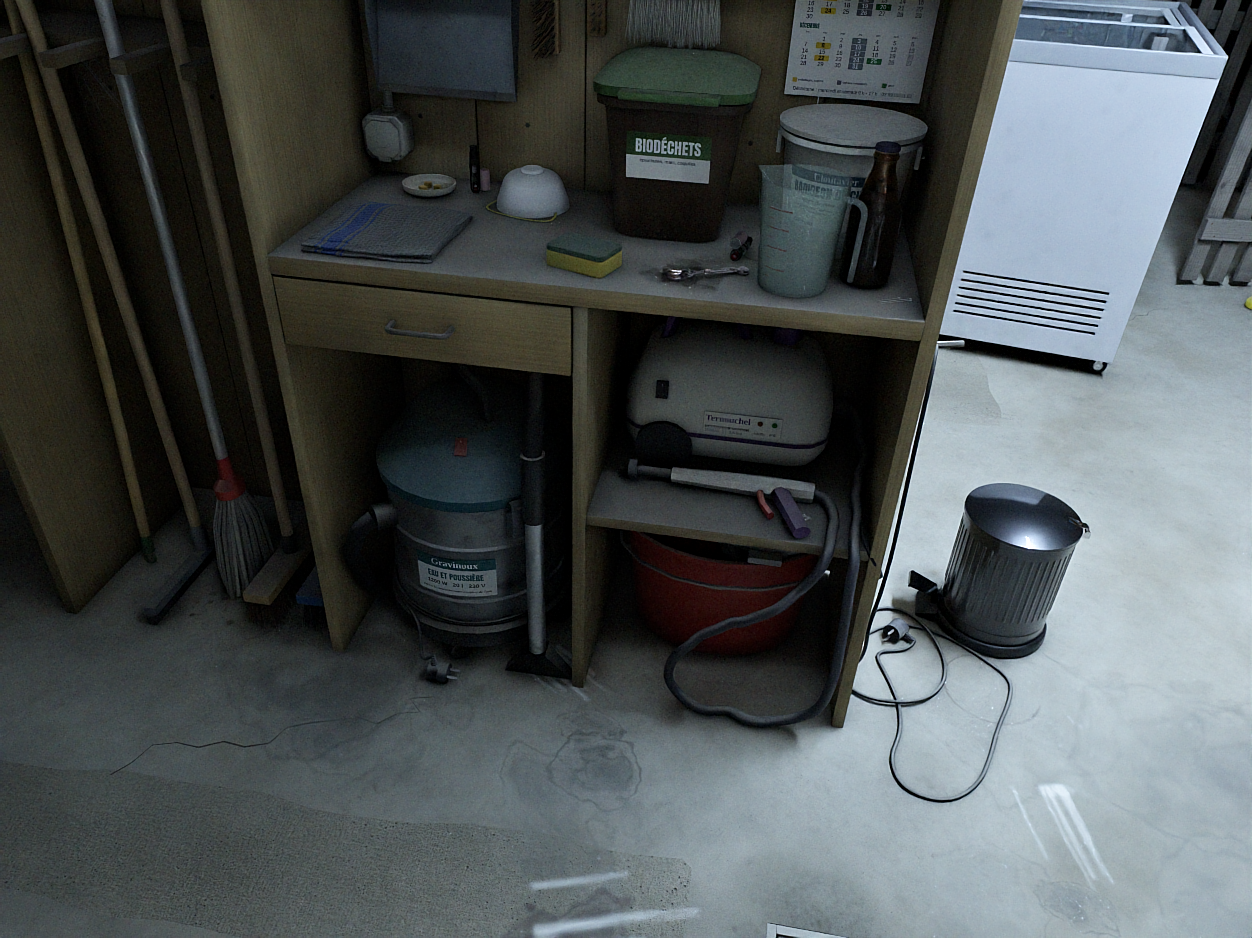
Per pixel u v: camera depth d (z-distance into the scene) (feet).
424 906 4.594
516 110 5.258
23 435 5.529
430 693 5.707
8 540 6.759
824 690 5.286
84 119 5.712
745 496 5.247
